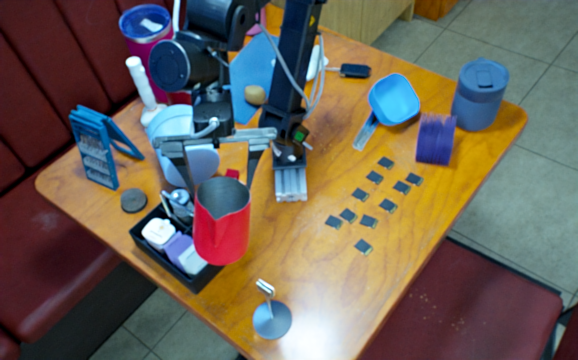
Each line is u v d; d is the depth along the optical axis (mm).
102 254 1407
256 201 1096
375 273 980
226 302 971
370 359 1187
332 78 1291
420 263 986
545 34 2414
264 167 1147
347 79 1285
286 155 1073
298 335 924
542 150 2051
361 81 1277
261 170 1143
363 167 1125
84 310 1501
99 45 1600
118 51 1655
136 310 1799
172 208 1082
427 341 1201
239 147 1186
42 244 1437
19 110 1497
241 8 699
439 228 1025
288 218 1065
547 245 1822
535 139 2084
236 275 1000
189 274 991
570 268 1771
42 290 1358
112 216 1104
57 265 1396
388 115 1188
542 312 1223
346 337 916
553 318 1217
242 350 921
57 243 1435
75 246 1424
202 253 791
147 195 1128
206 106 690
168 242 978
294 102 977
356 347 905
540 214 1892
